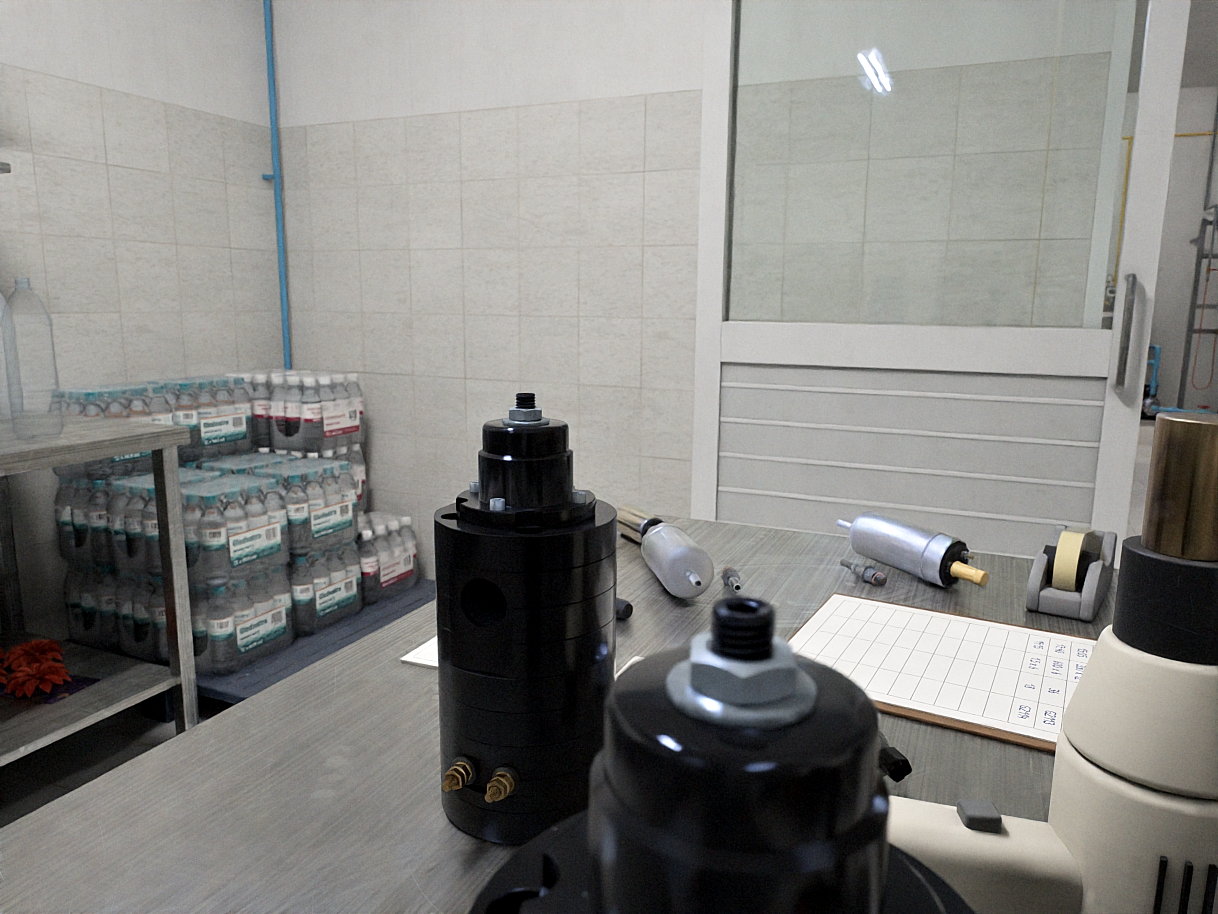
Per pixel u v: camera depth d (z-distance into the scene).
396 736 0.571
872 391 2.243
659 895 0.132
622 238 2.503
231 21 2.763
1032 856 0.365
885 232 2.209
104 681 1.947
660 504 2.589
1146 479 5.414
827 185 2.249
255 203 2.909
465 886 0.426
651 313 2.504
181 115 2.624
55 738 1.725
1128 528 4.225
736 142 2.326
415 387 2.887
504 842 0.458
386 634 0.743
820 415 2.311
